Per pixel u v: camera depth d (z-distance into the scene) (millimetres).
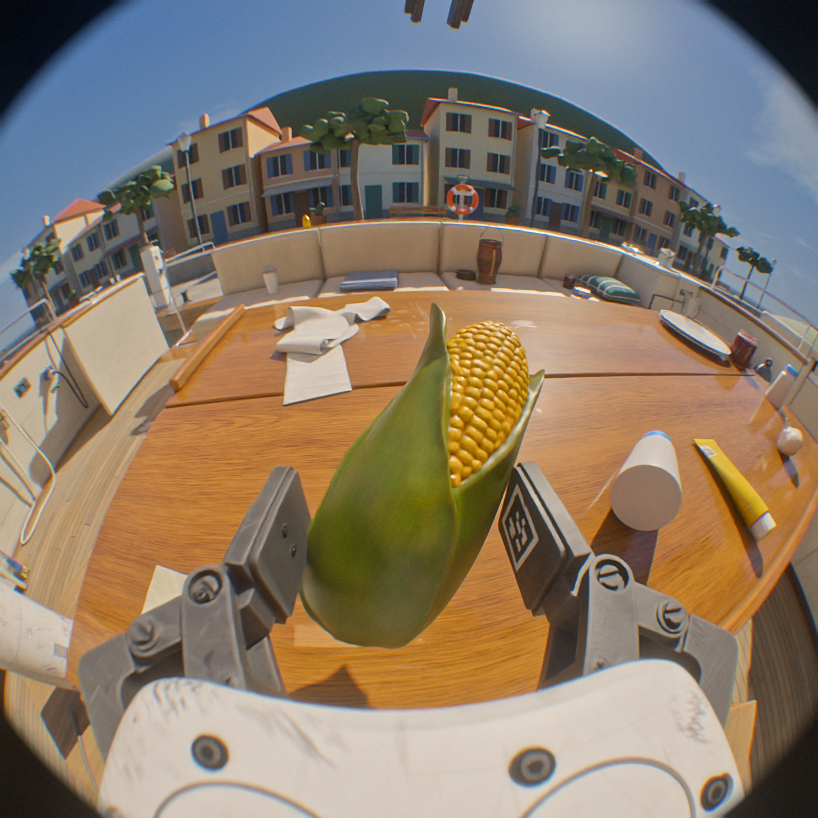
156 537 172
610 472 232
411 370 351
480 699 110
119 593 125
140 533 171
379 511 74
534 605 64
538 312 525
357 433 272
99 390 1174
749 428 269
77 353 953
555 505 66
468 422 83
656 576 151
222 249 1351
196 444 254
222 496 212
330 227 1413
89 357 1066
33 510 649
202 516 195
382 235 1481
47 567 479
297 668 121
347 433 271
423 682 120
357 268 1625
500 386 89
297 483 82
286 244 1422
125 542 160
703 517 179
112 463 1037
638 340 466
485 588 166
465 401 84
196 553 170
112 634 97
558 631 54
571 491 220
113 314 1260
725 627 87
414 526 71
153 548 164
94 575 126
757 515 139
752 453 229
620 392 326
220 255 1360
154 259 2705
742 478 178
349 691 114
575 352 402
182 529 183
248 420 283
